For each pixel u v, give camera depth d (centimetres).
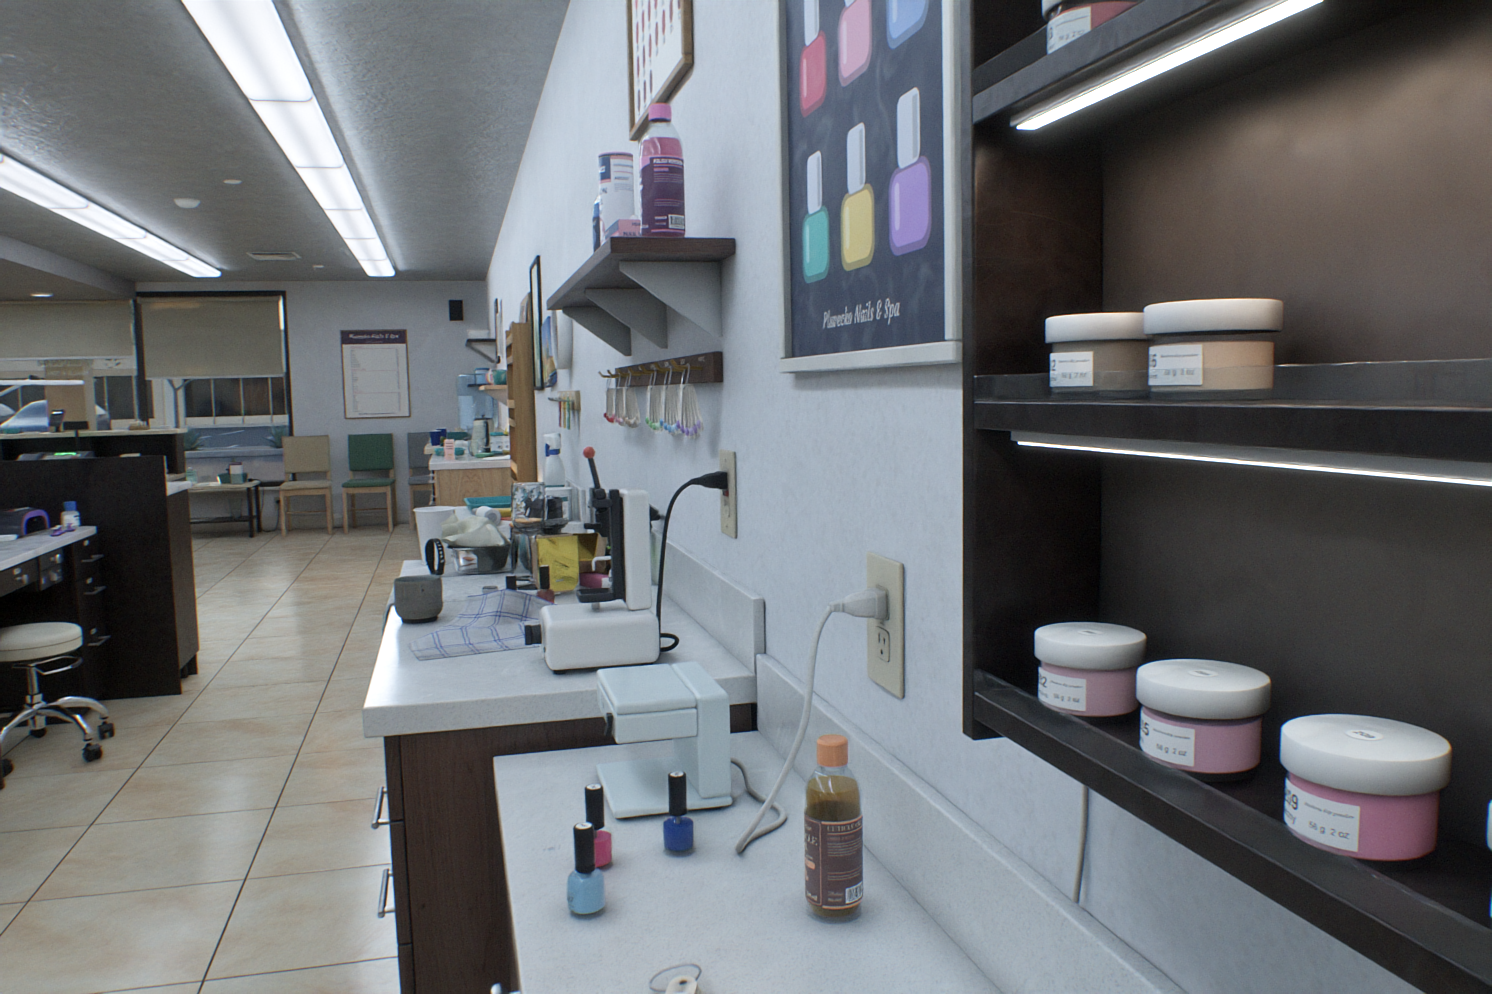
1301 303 48.5
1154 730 49.6
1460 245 40.5
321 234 760.8
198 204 629.1
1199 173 54.8
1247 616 52.9
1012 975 76.8
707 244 146.8
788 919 90.7
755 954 85.1
